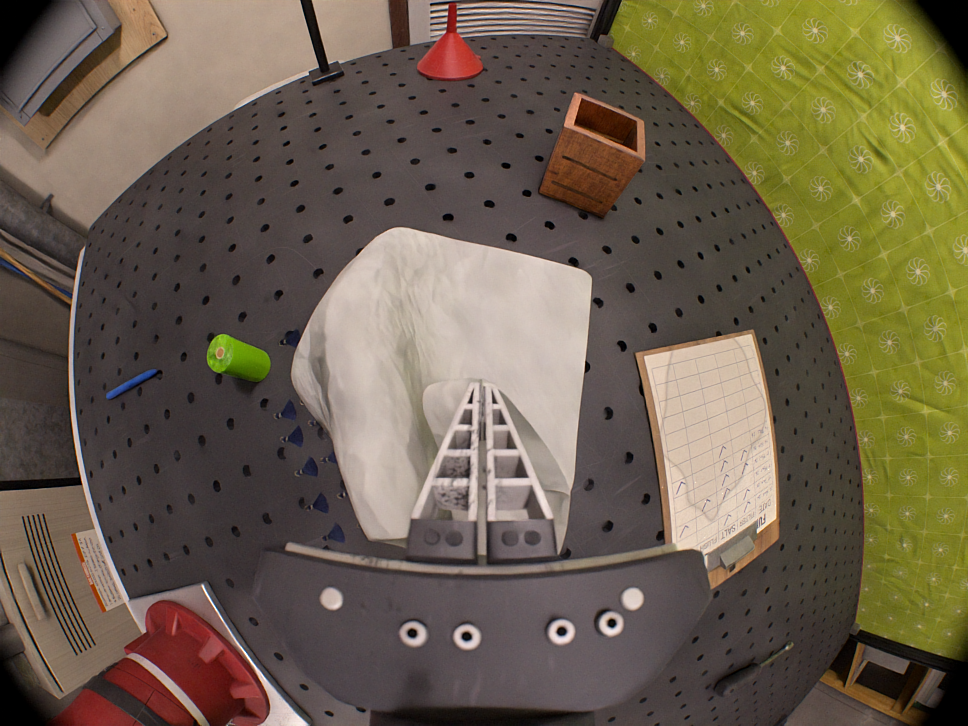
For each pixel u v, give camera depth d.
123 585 0.165
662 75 0.409
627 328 0.299
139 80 0.239
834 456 0.310
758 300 0.335
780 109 0.246
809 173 0.268
